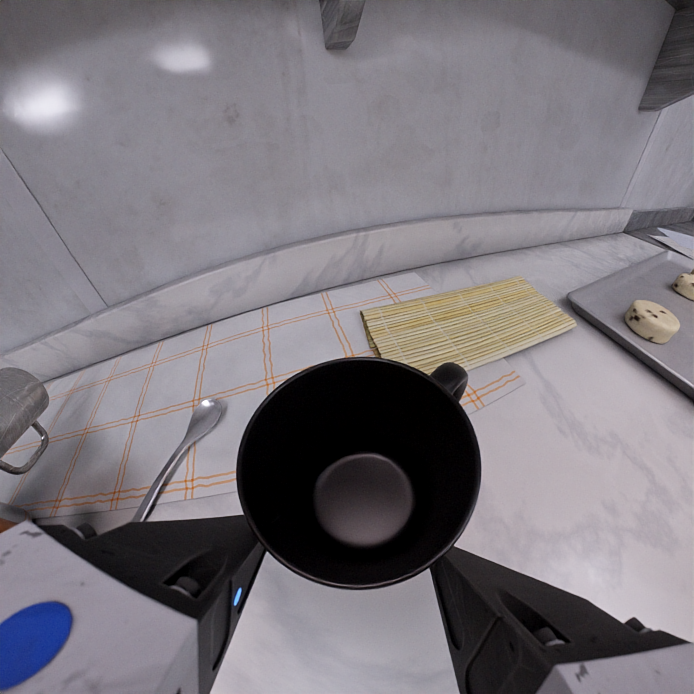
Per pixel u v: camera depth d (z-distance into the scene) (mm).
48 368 254
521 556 99
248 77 169
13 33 82
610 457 123
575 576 83
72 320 255
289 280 309
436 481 106
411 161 272
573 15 163
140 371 257
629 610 64
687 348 169
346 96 205
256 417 87
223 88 169
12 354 219
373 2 144
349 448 161
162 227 237
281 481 106
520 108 242
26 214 161
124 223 216
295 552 64
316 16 145
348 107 213
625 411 144
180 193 222
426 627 83
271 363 244
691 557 68
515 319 236
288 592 103
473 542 111
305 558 64
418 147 261
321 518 131
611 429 137
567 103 243
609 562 82
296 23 146
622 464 117
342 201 288
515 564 96
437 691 62
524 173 314
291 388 100
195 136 190
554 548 96
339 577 51
